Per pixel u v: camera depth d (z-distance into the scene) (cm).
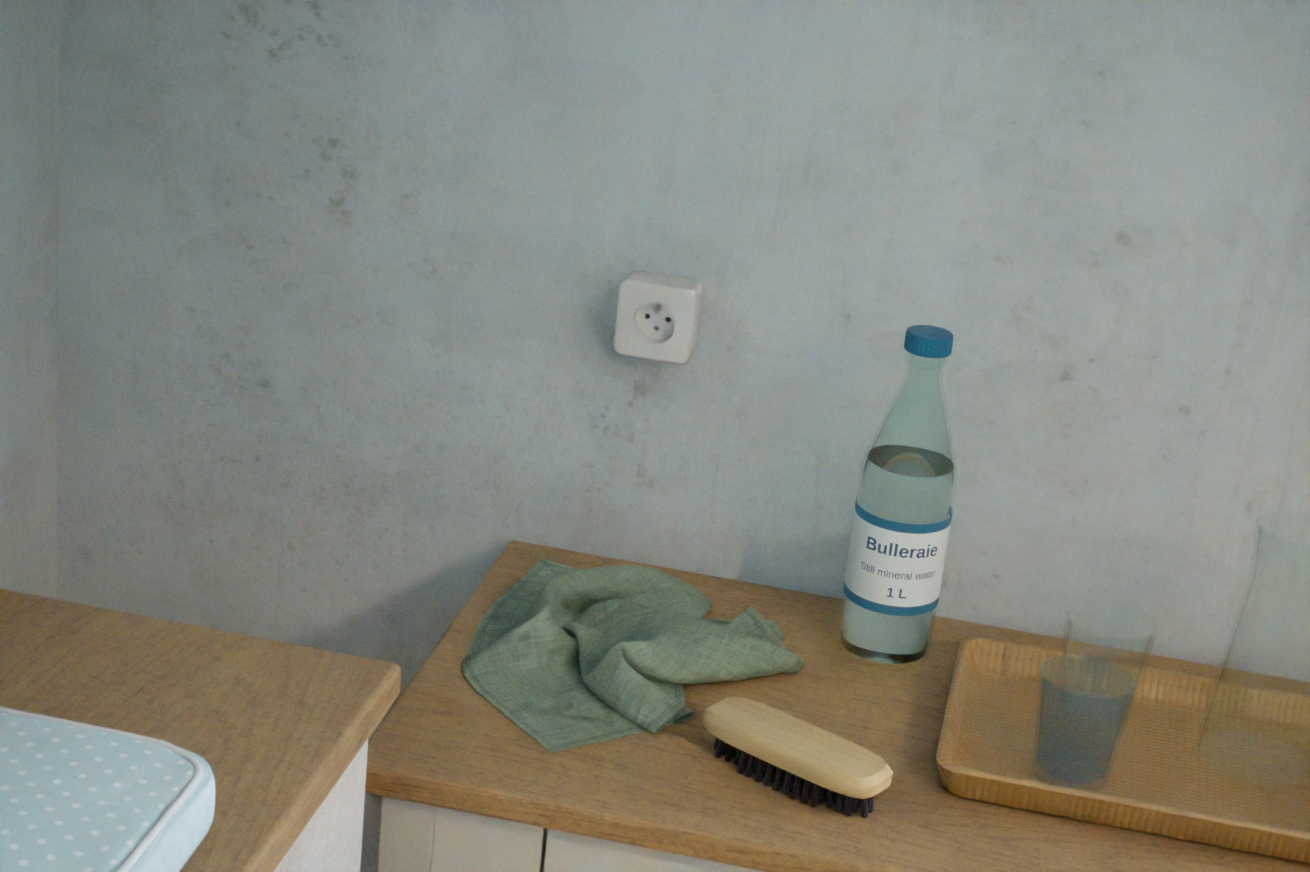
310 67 207.6
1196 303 198.3
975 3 193.7
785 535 213.4
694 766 180.6
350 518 222.0
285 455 221.2
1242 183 194.1
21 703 154.7
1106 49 192.7
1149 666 205.7
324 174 210.7
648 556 216.9
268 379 218.8
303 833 153.5
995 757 185.7
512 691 188.9
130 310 219.4
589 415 213.4
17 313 212.4
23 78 205.7
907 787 180.9
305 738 154.2
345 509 221.8
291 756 151.8
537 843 178.0
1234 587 206.2
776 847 170.7
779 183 202.3
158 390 221.6
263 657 164.4
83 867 128.5
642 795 175.6
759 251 204.7
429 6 203.4
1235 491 203.2
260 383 219.2
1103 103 194.3
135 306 219.1
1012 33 193.9
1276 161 193.0
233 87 209.7
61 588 231.3
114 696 156.9
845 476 210.2
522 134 205.6
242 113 210.4
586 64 202.3
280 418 220.0
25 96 206.6
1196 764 188.0
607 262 208.0
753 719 180.4
